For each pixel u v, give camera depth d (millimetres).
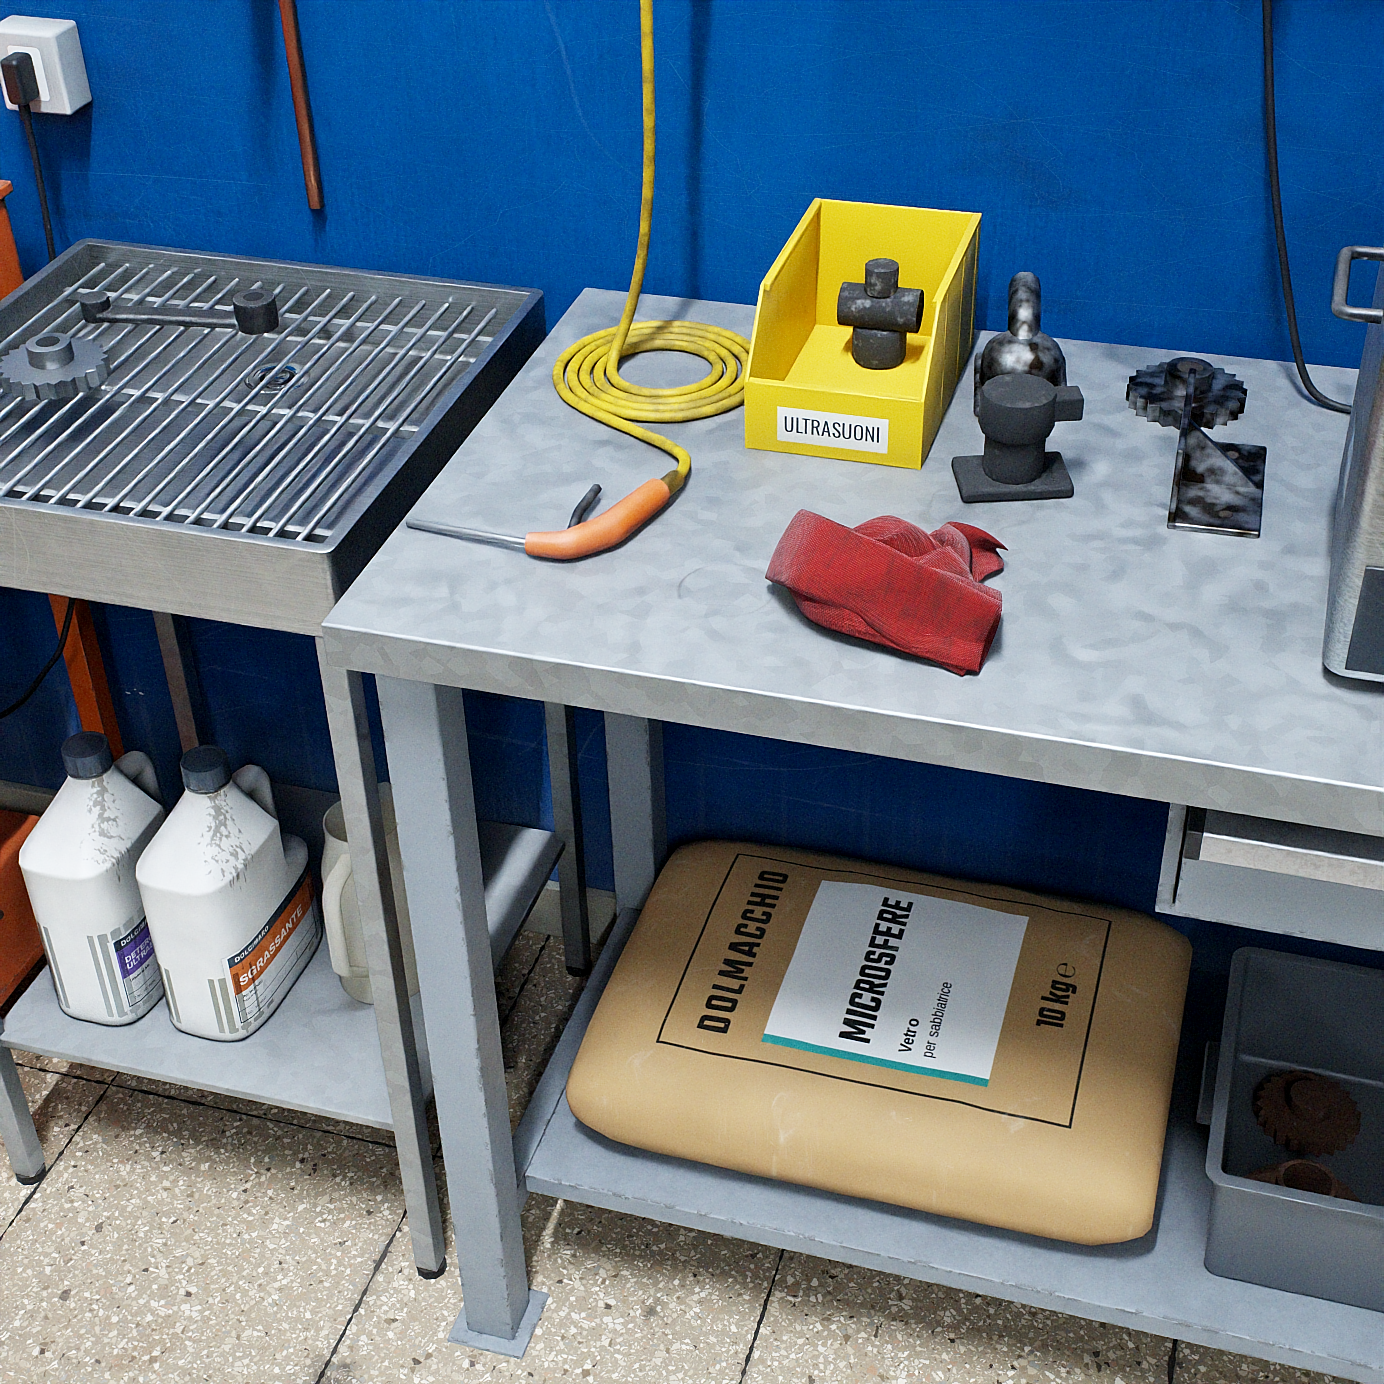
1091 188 1795
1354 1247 1793
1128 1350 2024
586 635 1494
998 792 2211
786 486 1660
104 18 1984
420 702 1579
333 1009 2132
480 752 2400
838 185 1862
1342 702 1406
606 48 1851
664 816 2302
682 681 1447
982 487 1627
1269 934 2215
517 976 2468
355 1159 2244
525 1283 2054
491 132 1933
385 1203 2194
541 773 2391
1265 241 1778
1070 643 1471
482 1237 1958
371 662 1522
